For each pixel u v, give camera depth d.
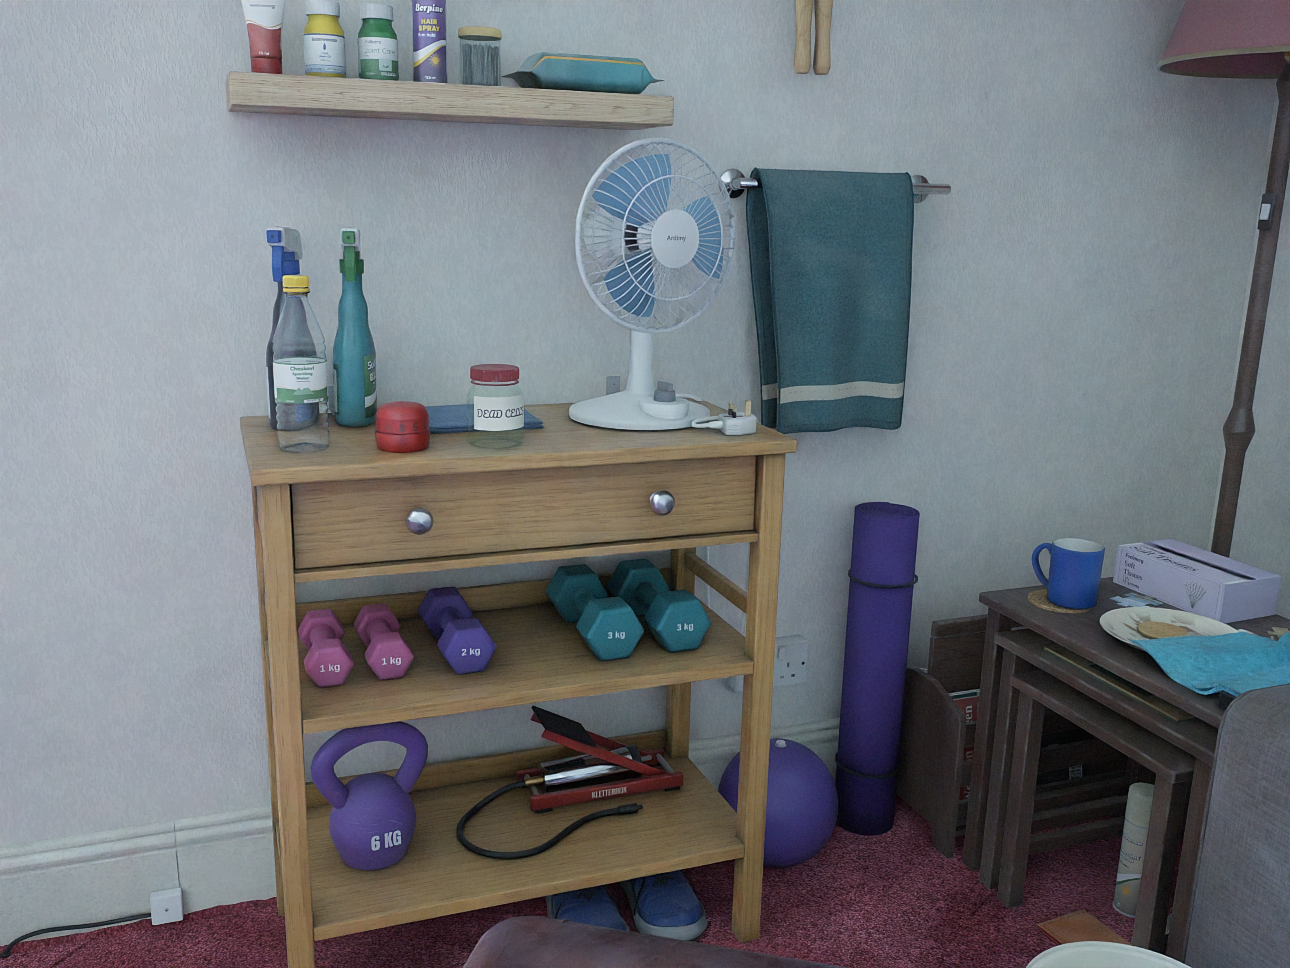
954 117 1.996
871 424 1.979
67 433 1.618
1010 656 1.856
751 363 1.970
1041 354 2.181
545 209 1.782
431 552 1.485
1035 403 2.204
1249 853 1.281
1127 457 2.317
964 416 2.153
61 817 1.741
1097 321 2.209
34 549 1.639
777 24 1.843
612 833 1.777
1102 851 2.075
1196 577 1.819
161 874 1.797
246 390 1.689
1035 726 1.823
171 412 1.660
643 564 1.853
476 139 1.720
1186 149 2.187
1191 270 2.261
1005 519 2.245
